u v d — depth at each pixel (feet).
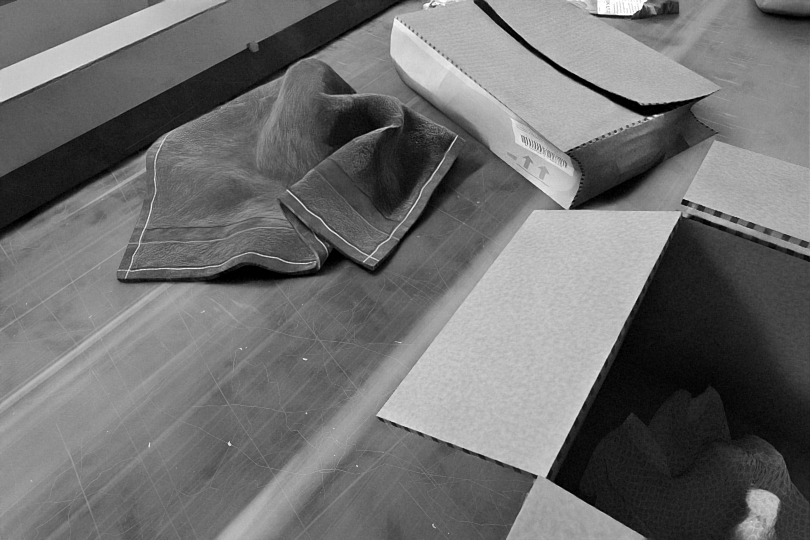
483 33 1.926
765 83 1.971
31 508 1.040
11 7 2.846
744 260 0.894
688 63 2.078
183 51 1.883
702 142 1.748
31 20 2.930
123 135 1.747
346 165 1.497
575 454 1.068
